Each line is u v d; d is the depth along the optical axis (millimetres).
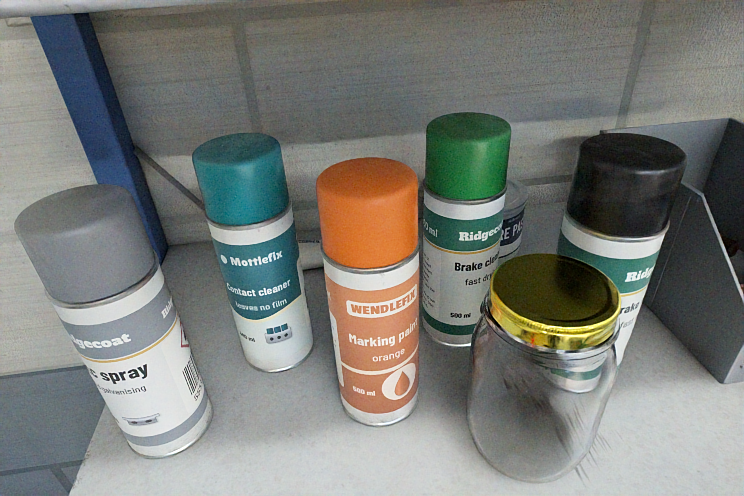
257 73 518
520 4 514
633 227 299
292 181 592
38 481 843
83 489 343
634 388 391
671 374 401
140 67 499
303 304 411
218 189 326
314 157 578
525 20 524
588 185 304
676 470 332
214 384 417
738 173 521
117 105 504
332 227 283
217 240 356
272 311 386
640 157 291
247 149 334
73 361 705
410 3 501
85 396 746
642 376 401
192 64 504
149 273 297
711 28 556
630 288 325
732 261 514
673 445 348
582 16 529
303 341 424
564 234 338
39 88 498
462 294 403
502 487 328
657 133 523
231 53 504
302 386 410
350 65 526
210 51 500
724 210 545
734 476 327
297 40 505
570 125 600
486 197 355
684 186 403
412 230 292
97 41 474
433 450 354
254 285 369
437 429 369
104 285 275
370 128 568
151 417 335
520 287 282
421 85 548
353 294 302
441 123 358
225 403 399
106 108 479
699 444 347
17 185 550
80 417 769
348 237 280
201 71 509
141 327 299
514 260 304
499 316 276
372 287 297
